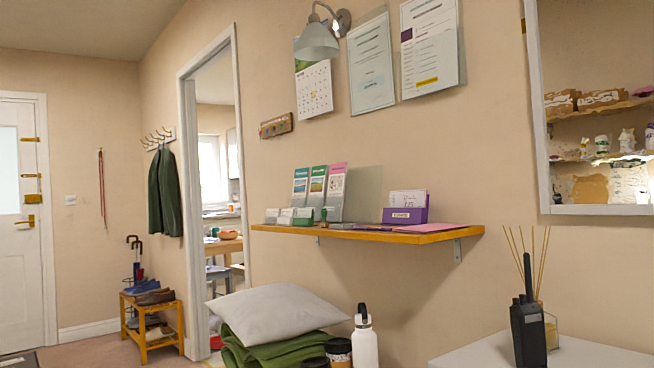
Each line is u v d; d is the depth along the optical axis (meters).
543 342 0.764
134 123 4.091
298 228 1.392
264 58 2.062
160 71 3.531
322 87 1.639
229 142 6.244
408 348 1.351
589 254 0.910
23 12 2.956
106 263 3.882
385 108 1.399
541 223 0.992
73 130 3.802
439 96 1.218
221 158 6.405
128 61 4.096
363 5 1.468
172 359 3.120
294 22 1.831
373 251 1.470
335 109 1.618
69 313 3.698
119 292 3.640
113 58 4.008
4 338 3.439
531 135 1.004
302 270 1.848
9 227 3.502
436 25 1.203
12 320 3.480
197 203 3.128
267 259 2.109
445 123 1.205
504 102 1.057
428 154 1.259
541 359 0.760
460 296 1.183
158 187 3.431
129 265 3.988
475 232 1.089
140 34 3.474
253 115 2.179
